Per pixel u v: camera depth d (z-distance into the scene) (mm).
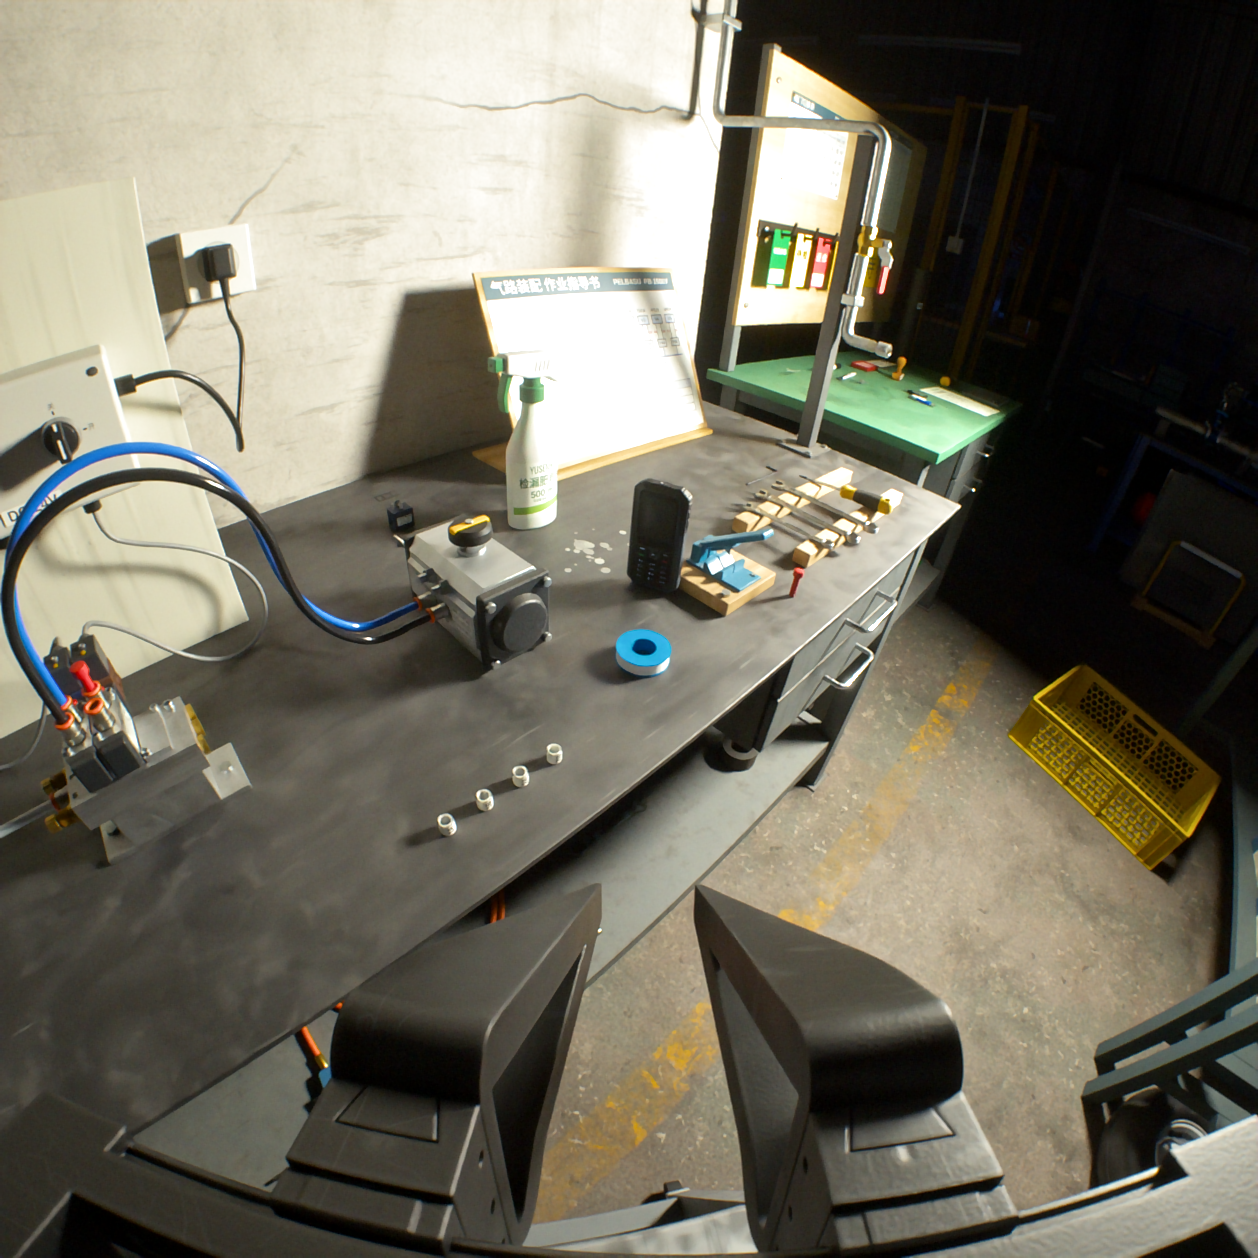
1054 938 1098
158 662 503
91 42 314
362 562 669
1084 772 1504
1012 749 1579
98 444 334
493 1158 56
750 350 3689
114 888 321
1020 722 1580
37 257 272
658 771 1230
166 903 323
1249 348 3755
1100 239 2972
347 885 361
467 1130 50
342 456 819
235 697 481
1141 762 1524
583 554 717
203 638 534
